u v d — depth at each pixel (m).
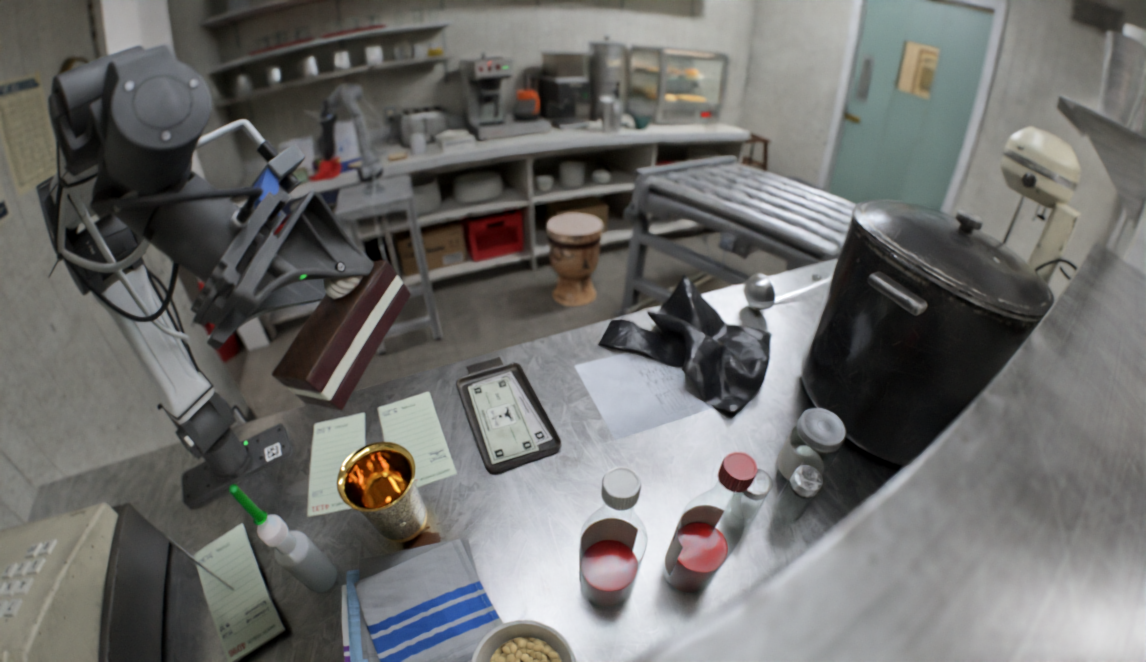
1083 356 0.186
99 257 0.263
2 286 0.352
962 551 0.103
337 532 0.467
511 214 2.542
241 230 0.216
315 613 0.381
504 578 0.445
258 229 0.227
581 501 0.530
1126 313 0.246
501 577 0.445
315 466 0.539
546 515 0.512
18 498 0.318
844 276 0.556
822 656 0.086
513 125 2.296
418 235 1.817
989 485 0.122
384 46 2.073
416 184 2.276
